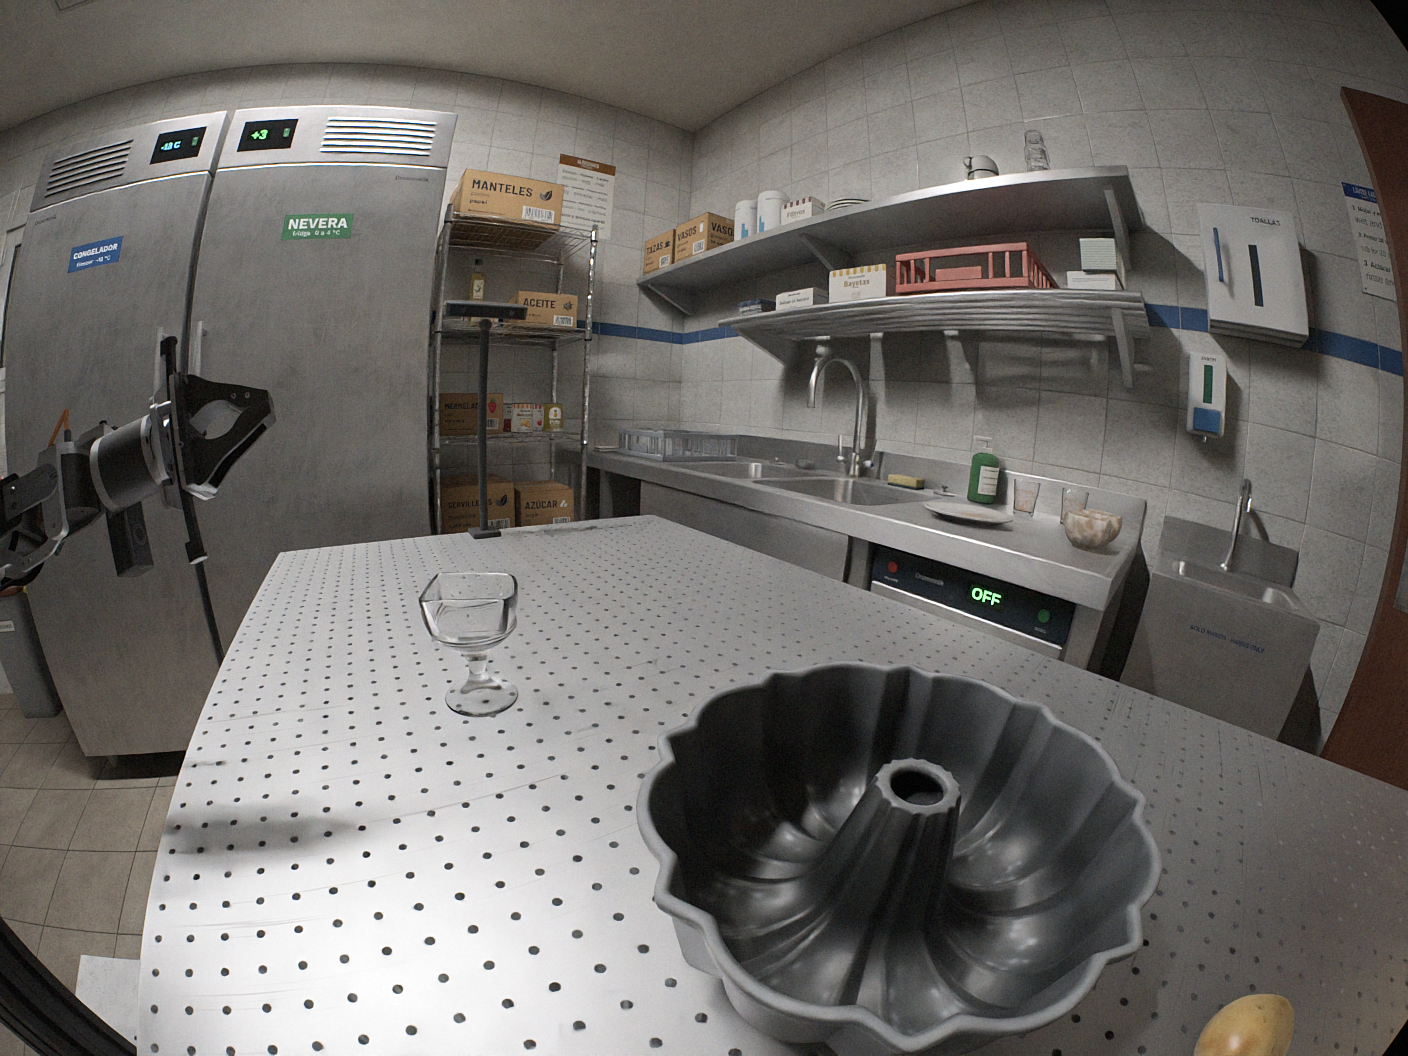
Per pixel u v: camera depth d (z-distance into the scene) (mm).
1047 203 816
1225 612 524
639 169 2048
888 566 932
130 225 541
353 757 307
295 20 729
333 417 1068
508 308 893
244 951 124
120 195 479
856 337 1590
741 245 1579
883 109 1262
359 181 918
